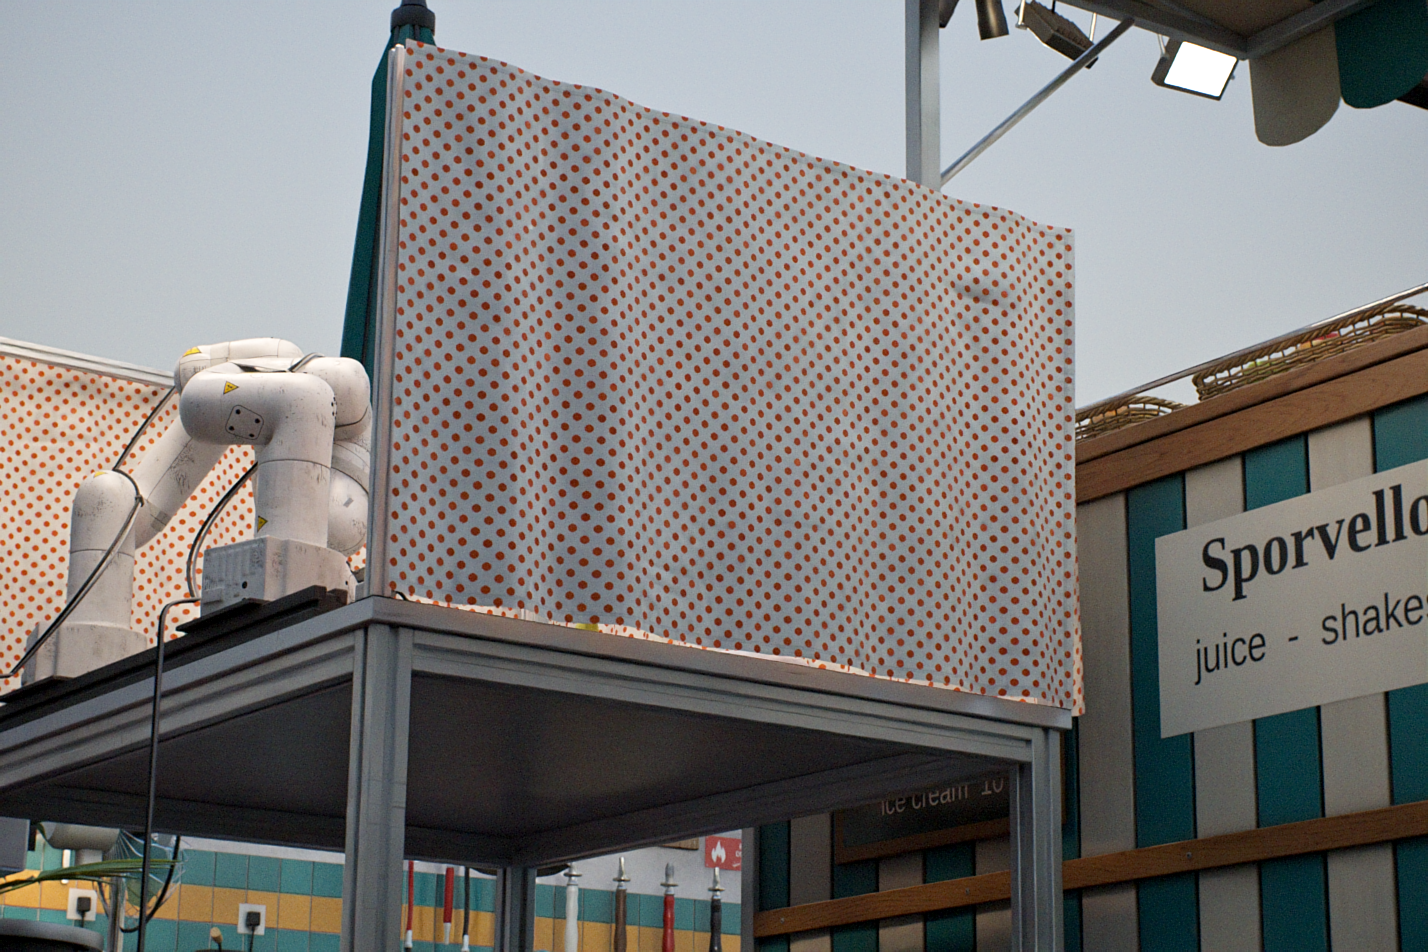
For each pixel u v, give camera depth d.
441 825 4.043
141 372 3.998
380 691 2.780
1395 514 3.097
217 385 3.169
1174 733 3.333
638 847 3.930
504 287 2.915
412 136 2.906
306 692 2.920
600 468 2.936
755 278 3.122
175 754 3.522
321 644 2.880
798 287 3.157
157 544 3.994
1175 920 3.282
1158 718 3.360
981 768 3.323
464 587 2.826
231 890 8.011
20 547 3.891
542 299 2.956
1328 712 3.134
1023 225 3.386
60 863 7.753
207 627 3.112
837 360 3.169
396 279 2.884
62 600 3.893
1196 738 3.301
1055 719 3.272
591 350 2.965
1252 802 3.209
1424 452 3.077
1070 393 3.376
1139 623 3.415
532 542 2.870
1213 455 3.340
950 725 3.192
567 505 2.920
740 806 3.715
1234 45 4.887
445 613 2.830
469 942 8.390
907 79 4.489
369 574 2.804
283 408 3.152
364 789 2.756
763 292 3.126
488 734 3.363
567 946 8.404
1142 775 3.368
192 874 7.957
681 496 3.007
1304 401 3.229
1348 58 4.767
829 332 3.172
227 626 3.071
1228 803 3.241
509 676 2.869
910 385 3.219
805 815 3.641
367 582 2.801
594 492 2.928
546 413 2.929
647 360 3.016
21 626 3.867
